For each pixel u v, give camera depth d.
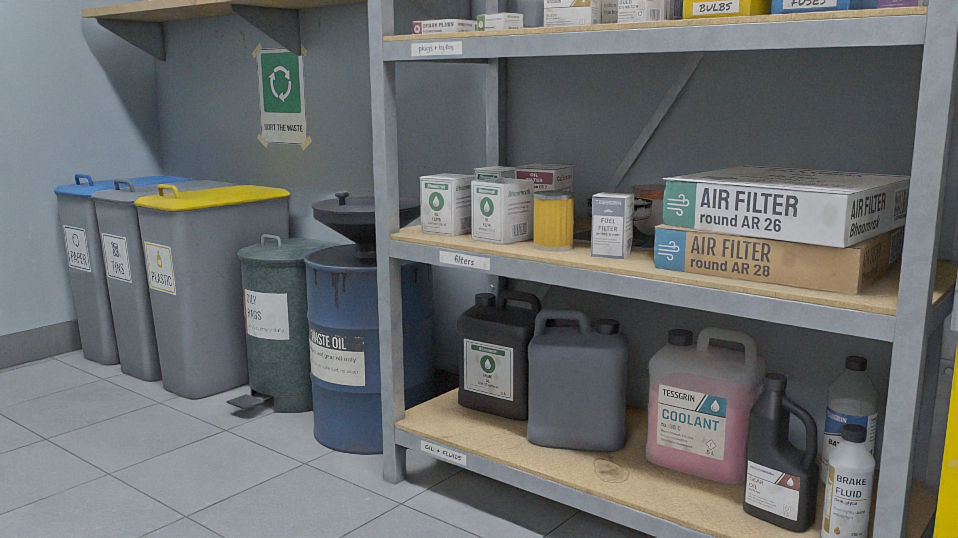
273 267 2.085
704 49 1.191
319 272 1.868
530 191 1.577
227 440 2.005
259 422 2.111
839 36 1.076
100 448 1.965
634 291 1.331
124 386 2.371
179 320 2.210
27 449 1.962
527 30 1.374
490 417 1.773
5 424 2.109
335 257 1.947
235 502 1.707
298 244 2.184
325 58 2.262
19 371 2.501
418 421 1.755
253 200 2.283
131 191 2.319
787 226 1.194
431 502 1.701
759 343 1.633
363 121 2.213
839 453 1.248
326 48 2.253
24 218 2.526
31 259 2.558
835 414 1.428
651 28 1.236
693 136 1.644
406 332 1.896
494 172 1.765
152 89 2.792
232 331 2.309
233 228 2.255
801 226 1.180
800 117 1.510
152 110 2.802
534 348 1.593
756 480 1.342
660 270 1.327
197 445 1.978
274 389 2.159
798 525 1.307
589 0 1.375
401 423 1.745
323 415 1.951
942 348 1.392
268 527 1.609
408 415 1.787
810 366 1.577
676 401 1.496
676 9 1.485
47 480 1.807
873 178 1.306
